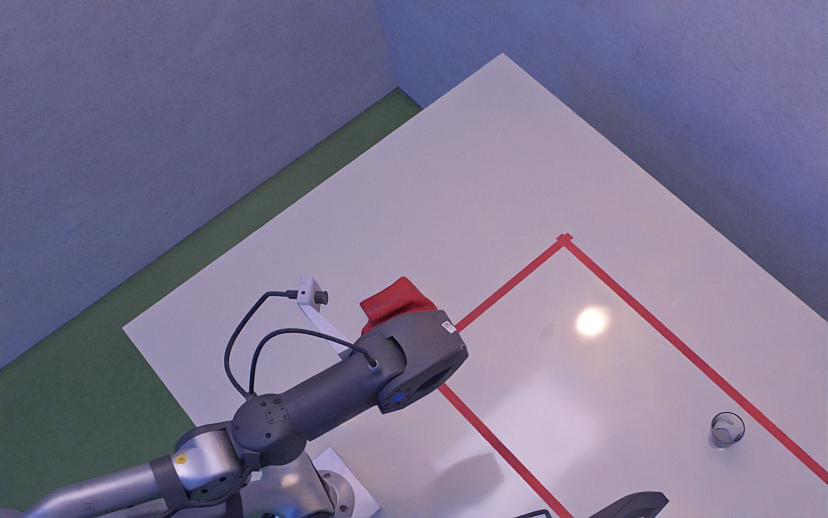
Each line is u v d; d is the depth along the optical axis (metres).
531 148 1.293
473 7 1.685
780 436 1.080
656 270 1.191
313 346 1.176
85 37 1.631
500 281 1.200
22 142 1.699
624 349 1.144
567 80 1.580
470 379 1.140
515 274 1.203
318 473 1.002
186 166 2.060
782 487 1.052
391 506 1.074
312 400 0.776
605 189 1.254
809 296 1.419
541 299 1.184
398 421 1.121
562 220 1.236
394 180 1.284
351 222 1.258
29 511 0.678
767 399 1.102
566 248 1.215
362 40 2.175
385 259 1.227
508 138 1.304
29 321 2.065
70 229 1.947
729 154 1.321
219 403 1.148
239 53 1.924
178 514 0.825
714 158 1.363
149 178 2.004
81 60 1.660
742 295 1.167
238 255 1.246
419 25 1.975
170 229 2.180
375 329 0.808
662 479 1.066
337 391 0.780
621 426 1.099
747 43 1.112
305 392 0.779
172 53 1.797
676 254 1.200
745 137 1.257
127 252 2.130
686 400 1.108
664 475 1.068
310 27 2.018
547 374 1.136
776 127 1.183
